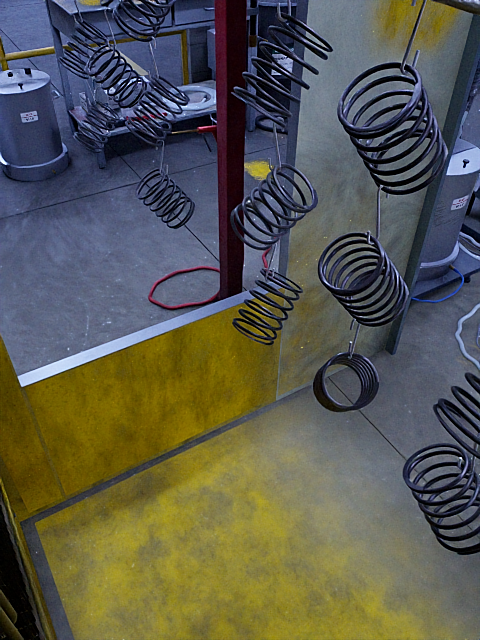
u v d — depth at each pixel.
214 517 1.796
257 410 2.121
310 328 1.985
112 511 1.808
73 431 1.655
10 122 3.167
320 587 1.638
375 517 1.805
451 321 2.505
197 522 1.783
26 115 3.158
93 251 2.870
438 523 0.716
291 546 1.728
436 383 2.232
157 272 2.746
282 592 1.626
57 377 1.495
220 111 1.916
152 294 2.611
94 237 2.963
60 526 1.768
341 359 0.820
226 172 2.035
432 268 2.487
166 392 1.774
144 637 1.534
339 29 1.310
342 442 2.018
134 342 1.578
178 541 1.736
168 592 1.623
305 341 2.018
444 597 1.623
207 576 1.658
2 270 2.744
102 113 1.398
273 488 1.878
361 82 1.439
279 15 0.632
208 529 1.766
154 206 3.201
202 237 2.975
